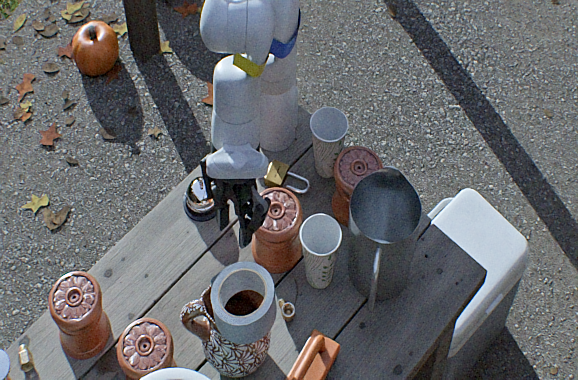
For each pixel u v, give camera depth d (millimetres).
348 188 1651
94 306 1500
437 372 1861
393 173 1594
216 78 1190
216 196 1341
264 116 1763
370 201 1631
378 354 1570
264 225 1600
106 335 1572
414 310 1621
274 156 1820
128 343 1461
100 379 1534
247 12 1123
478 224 2310
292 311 1603
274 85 1699
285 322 1605
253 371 1549
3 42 3169
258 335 1400
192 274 1659
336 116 1750
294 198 1633
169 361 1452
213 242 1702
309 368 1506
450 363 2223
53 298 1509
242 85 1176
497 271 2229
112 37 3042
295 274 1662
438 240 1708
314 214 1740
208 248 1696
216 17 1120
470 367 2442
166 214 1736
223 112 1205
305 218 1734
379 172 1590
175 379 1315
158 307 1618
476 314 2169
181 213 1737
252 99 1198
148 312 1612
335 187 1777
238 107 1194
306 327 1600
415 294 1640
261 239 1618
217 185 1326
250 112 1208
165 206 1746
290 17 1594
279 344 1580
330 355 1521
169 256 1681
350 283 1653
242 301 1571
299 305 1625
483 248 2268
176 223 1724
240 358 1482
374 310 1621
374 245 1510
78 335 1509
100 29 3048
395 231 1674
